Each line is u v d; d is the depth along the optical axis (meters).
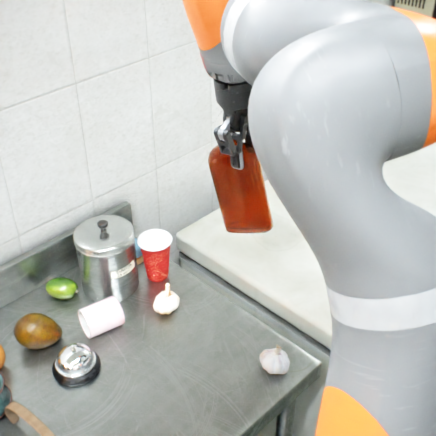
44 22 1.220
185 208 1.777
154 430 1.151
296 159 0.550
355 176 0.553
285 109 0.540
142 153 1.563
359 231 0.565
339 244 0.578
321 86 0.533
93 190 1.497
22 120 1.277
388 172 1.865
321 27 0.657
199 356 1.294
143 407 1.193
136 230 1.667
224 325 1.364
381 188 0.570
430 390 0.595
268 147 0.564
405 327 0.586
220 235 1.622
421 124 0.556
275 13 0.683
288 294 1.442
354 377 0.620
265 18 0.688
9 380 1.247
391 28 0.554
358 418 0.613
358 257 0.576
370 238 0.566
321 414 0.667
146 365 1.275
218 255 1.557
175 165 1.670
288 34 0.675
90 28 1.301
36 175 1.359
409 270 0.573
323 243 0.590
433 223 0.600
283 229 1.642
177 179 1.700
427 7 2.015
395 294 0.578
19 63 1.219
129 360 1.286
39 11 1.203
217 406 1.194
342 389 0.633
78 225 1.399
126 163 1.538
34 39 1.220
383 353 0.597
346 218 0.562
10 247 1.391
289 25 0.673
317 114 0.535
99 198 1.522
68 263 1.499
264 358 1.238
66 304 1.420
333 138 0.540
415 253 0.574
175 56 1.505
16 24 1.181
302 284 1.469
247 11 0.707
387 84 0.533
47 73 1.273
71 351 1.235
